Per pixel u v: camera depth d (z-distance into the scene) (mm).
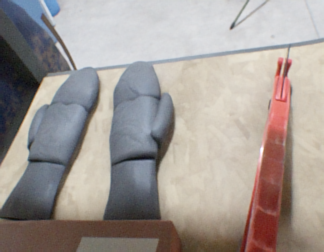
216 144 305
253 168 277
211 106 338
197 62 392
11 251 218
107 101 394
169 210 275
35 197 304
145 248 191
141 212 257
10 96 449
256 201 166
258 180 177
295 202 248
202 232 254
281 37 1679
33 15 2029
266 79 340
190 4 2162
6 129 444
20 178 326
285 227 238
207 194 274
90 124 375
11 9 477
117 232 203
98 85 420
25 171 332
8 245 221
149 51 1948
